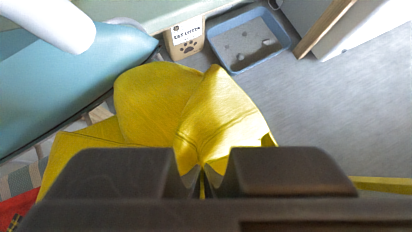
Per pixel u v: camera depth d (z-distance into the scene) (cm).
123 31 17.7
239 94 17.4
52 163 15.2
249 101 17.9
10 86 14.4
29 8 11.4
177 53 111.9
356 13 88.2
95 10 36.6
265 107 113.5
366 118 113.8
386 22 102.6
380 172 105.8
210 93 15.8
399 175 105.7
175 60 119.1
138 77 19.4
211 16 126.7
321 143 109.0
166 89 18.8
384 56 125.6
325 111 114.1
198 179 11.1
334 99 116.4
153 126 15.9
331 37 104.3
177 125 15.1
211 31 116.8
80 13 14.6
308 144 108.6
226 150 14.6
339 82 119.5
